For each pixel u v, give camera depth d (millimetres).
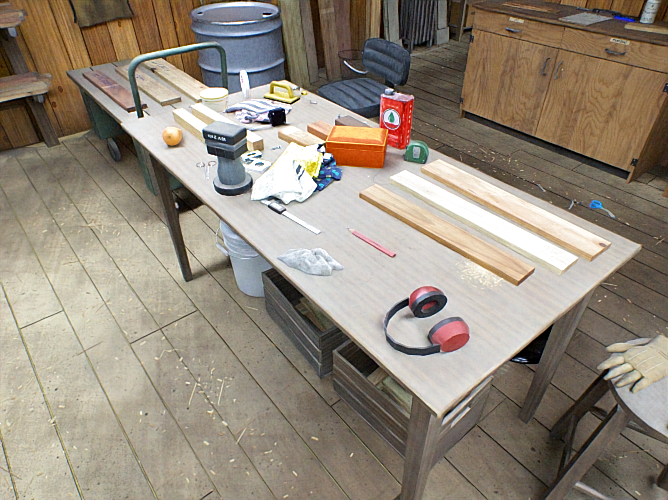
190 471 1657
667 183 3119
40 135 3674
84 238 2719
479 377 943
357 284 1159
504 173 3250
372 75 4832
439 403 898
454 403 905
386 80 2528
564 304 1099
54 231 2774
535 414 1815
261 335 2136
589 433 1754
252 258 2155
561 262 1186
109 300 2323
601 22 2967
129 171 3324
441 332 961
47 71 3503
